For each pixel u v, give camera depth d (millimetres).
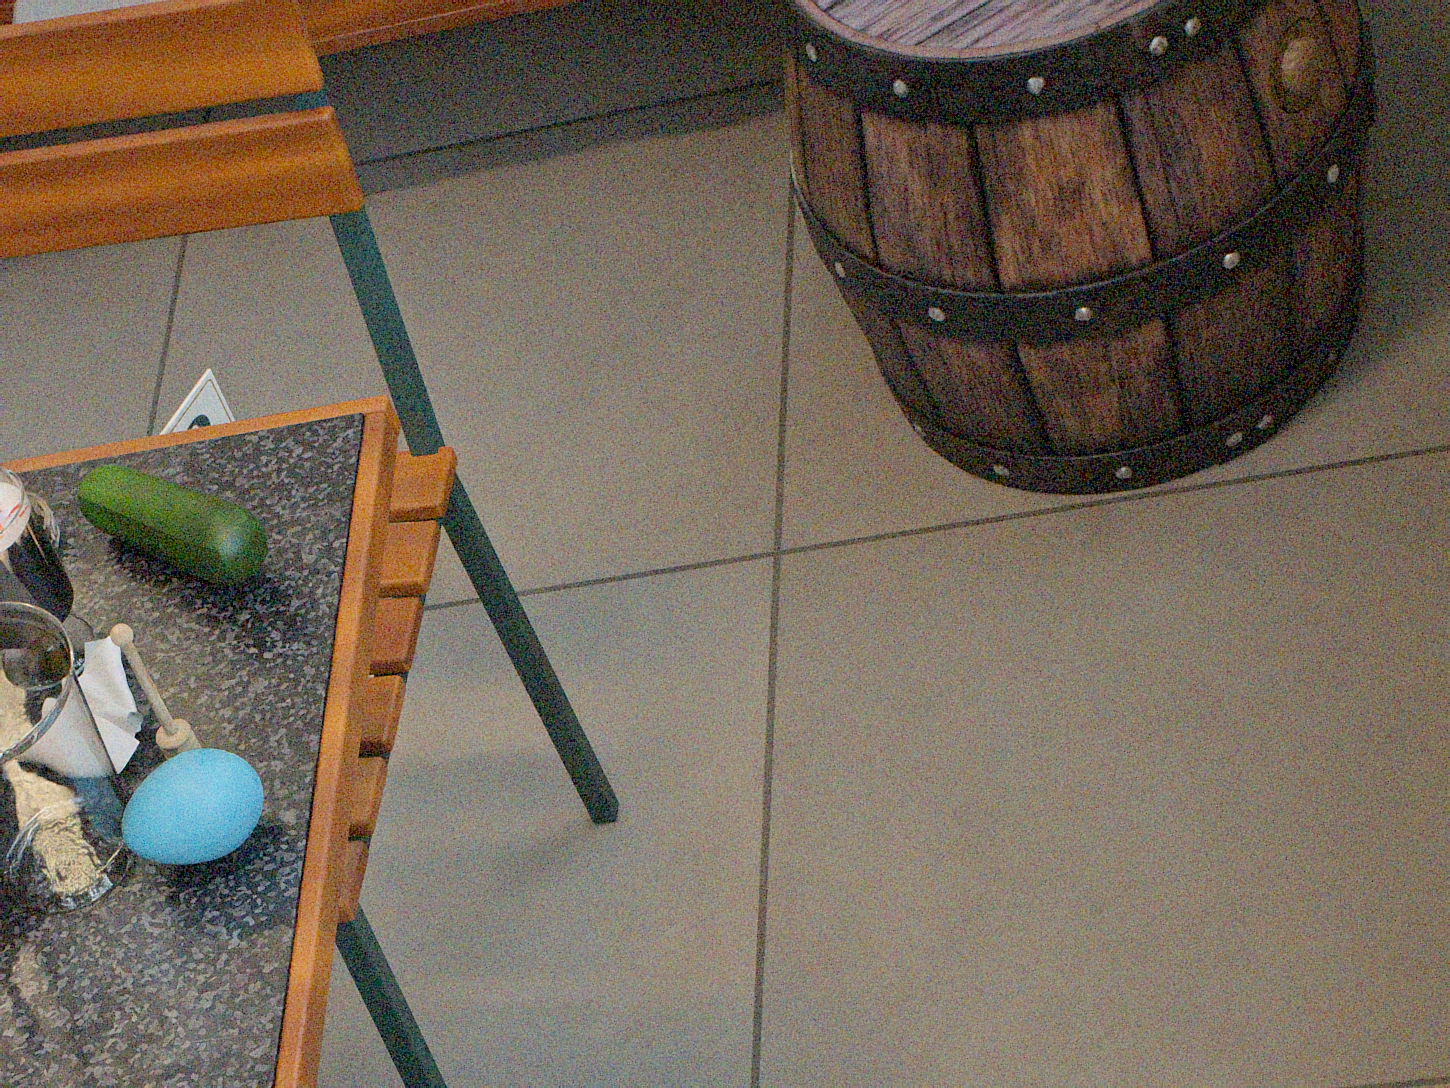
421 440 2549
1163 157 2671
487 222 3403
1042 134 2656
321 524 2109
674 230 3311
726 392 3166
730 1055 2746
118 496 2118
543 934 2875
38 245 2486
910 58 2647
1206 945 2664
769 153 3331
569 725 2812
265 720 2031
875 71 2676
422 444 2551
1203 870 2704
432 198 3450
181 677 2073
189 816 1938
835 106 2745
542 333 3288
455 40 3580
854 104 2724
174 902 1972
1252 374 2863
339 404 2166
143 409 3407
